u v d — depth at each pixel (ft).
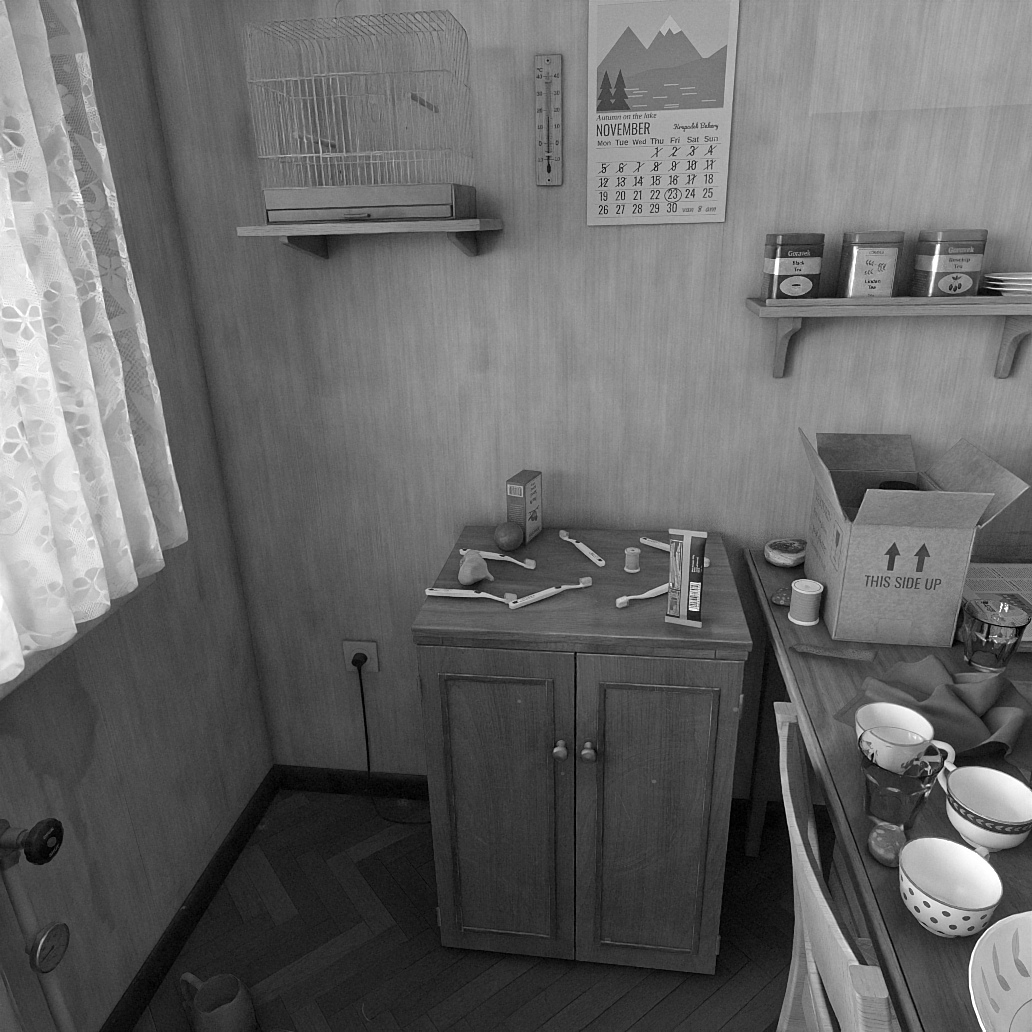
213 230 4.980
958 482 4.086
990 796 2.790
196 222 4.976
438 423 5.252
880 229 4.446
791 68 4.217
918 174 4.319
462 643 4.084
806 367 4.784
